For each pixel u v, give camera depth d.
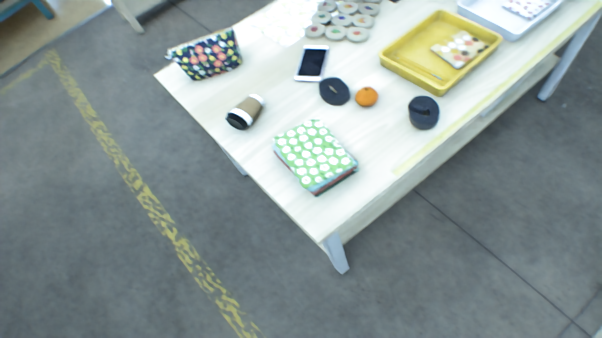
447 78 0.974
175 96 1.096
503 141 1.727
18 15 3.071
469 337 1.347
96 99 2.287
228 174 1.862
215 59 1.056
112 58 2.466
